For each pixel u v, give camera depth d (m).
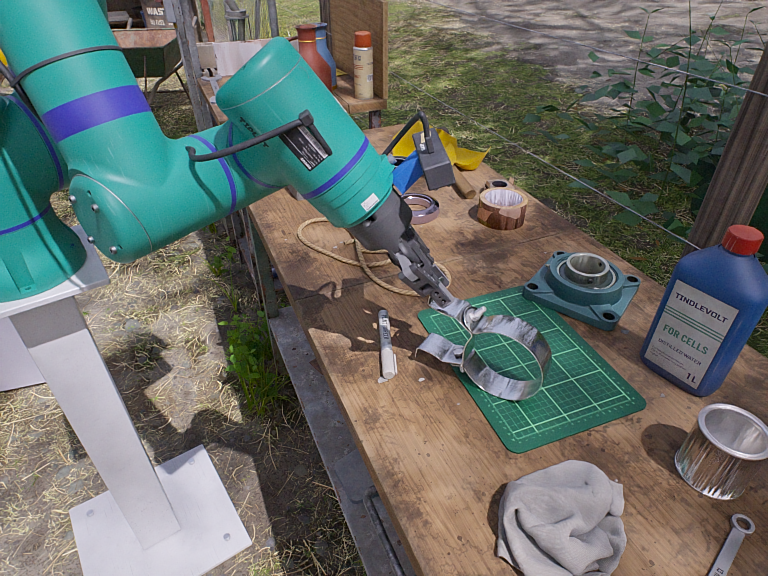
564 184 3.015
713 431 0.628
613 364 0.763
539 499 0.554
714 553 0.541
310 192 0.561
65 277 0.869
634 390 0.718
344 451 1.304
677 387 0.727
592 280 0.846
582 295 0.836
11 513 1.472
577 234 1.062
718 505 0.584
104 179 0.495
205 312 2.194
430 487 0.602
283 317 1.725
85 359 1.001
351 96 1.820
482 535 0.557
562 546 0.503
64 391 1.009
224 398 1.814
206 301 2.254
